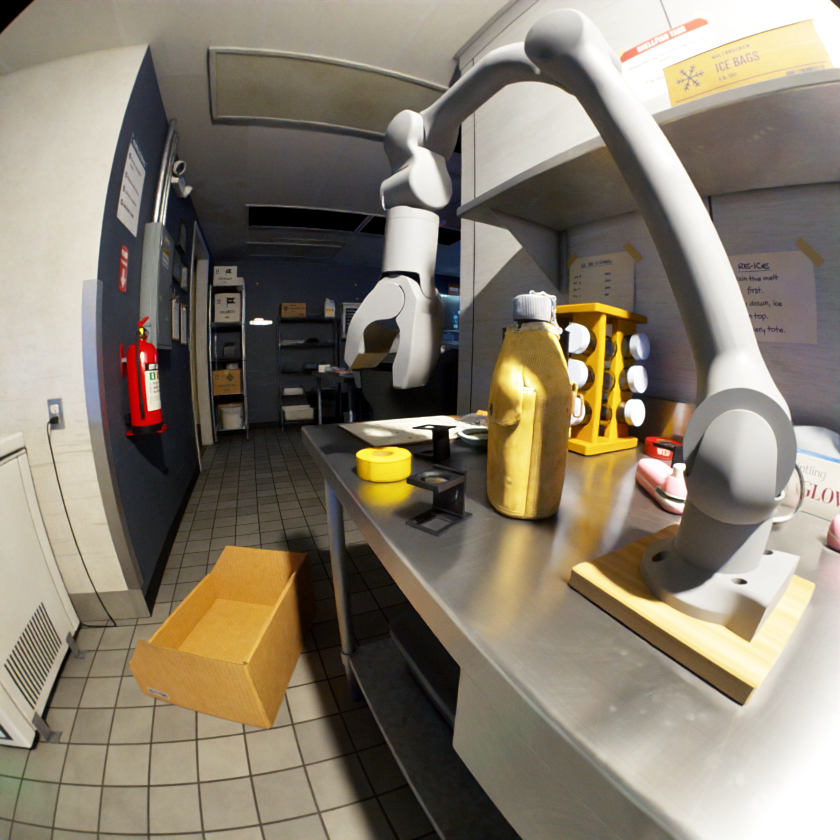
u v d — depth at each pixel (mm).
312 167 2134
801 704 99
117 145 774
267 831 510
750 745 92
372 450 500
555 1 596
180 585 1451
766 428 134
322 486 2914
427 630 852
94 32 434
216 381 4085
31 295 758
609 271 745
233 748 731
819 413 387
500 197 683
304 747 787
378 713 734
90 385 955
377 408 2093
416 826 582
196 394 4592
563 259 858
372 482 457
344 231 3603
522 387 318
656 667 157
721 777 83
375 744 828
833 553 223
